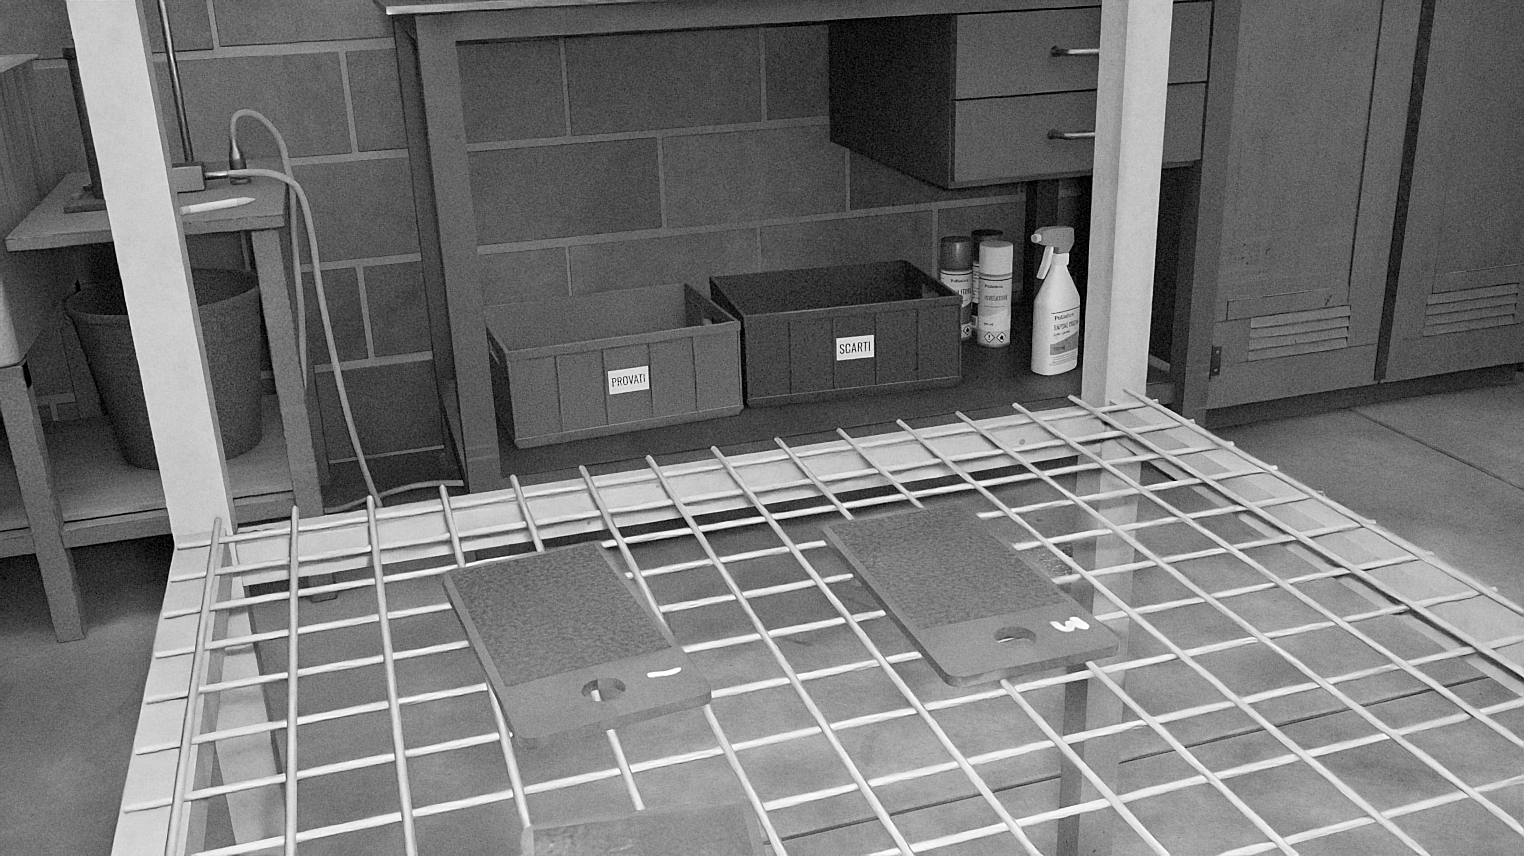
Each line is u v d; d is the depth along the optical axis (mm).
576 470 2175
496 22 1887
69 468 2205
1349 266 2666
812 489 850
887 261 2674
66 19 2318
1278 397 2712
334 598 2164
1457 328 2796
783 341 2369
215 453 728
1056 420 894
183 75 2401
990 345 2684
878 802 484
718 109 2715
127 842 487
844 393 2430
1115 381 889
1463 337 2810
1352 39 2499
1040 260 2925
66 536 2010
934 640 580
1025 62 2152
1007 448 798
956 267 2680
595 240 2730
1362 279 2680
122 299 2275
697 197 2762
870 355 2416
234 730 548
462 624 610
